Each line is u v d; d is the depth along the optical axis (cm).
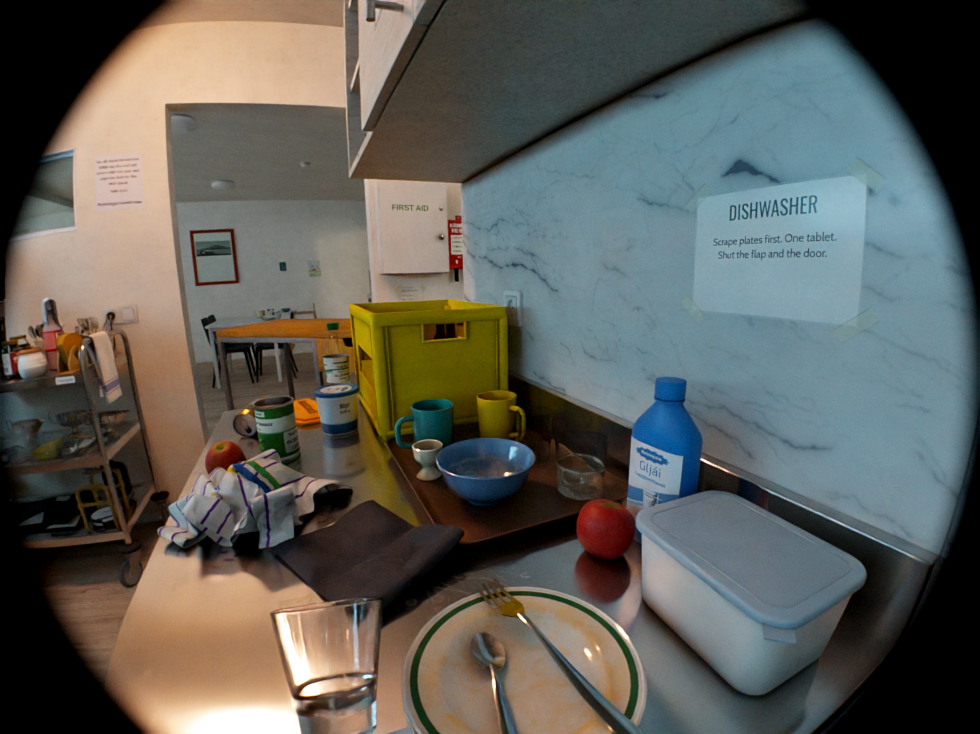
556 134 78.8
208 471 70.3
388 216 214.2
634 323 66.3
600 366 75.2
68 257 172.2
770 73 40.7
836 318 39.1
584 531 50.1
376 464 78.9
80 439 159.2
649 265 61.9
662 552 39.0
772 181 43.2
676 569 37.4
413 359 88.6
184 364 203.2
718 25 40.7
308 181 543.0
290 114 311.1
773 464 47.2
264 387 491.0
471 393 95.4
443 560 51.5
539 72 54.8
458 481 58.7
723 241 50.0
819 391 41.5
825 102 36.1
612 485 66.8
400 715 31.6
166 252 190.2
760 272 46.1
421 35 44.9
